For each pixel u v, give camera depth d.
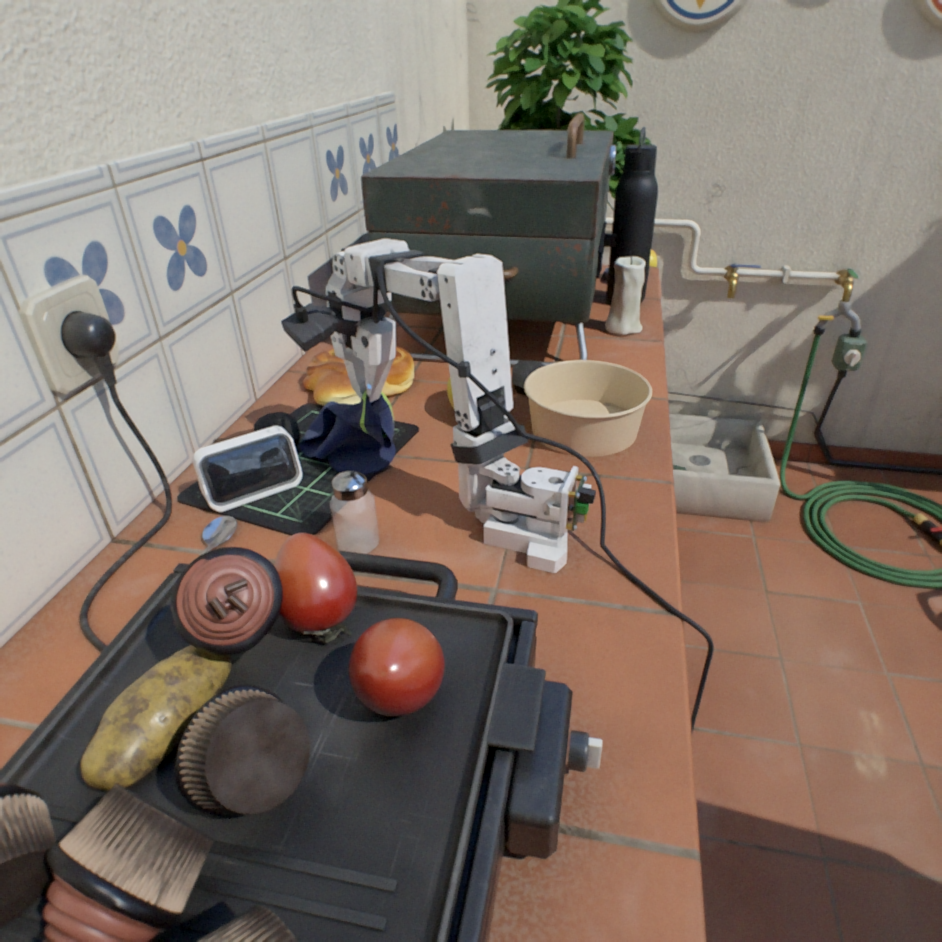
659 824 0.415
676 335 2.217
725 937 1.134
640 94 1.865
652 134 1.913
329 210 1.069
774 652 1.647
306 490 0.720
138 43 0.649
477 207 0.861
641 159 1.056
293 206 0.952
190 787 0.334
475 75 1.922
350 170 1.135
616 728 0.472
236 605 0.387
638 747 0.459
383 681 0.364
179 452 0.749
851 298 2.045
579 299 0.900
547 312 0.919
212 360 0.794
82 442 0.607
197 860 0.303
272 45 0.886
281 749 0.343
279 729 0.345
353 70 1.146
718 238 2.028
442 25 1.631
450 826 0.352
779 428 2.323
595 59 1.470
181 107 0.720
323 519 0.677
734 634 1.698
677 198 1.991
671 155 1.932
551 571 0.607
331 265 1.097
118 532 0.665
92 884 0.271
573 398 0.874
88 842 0.284
